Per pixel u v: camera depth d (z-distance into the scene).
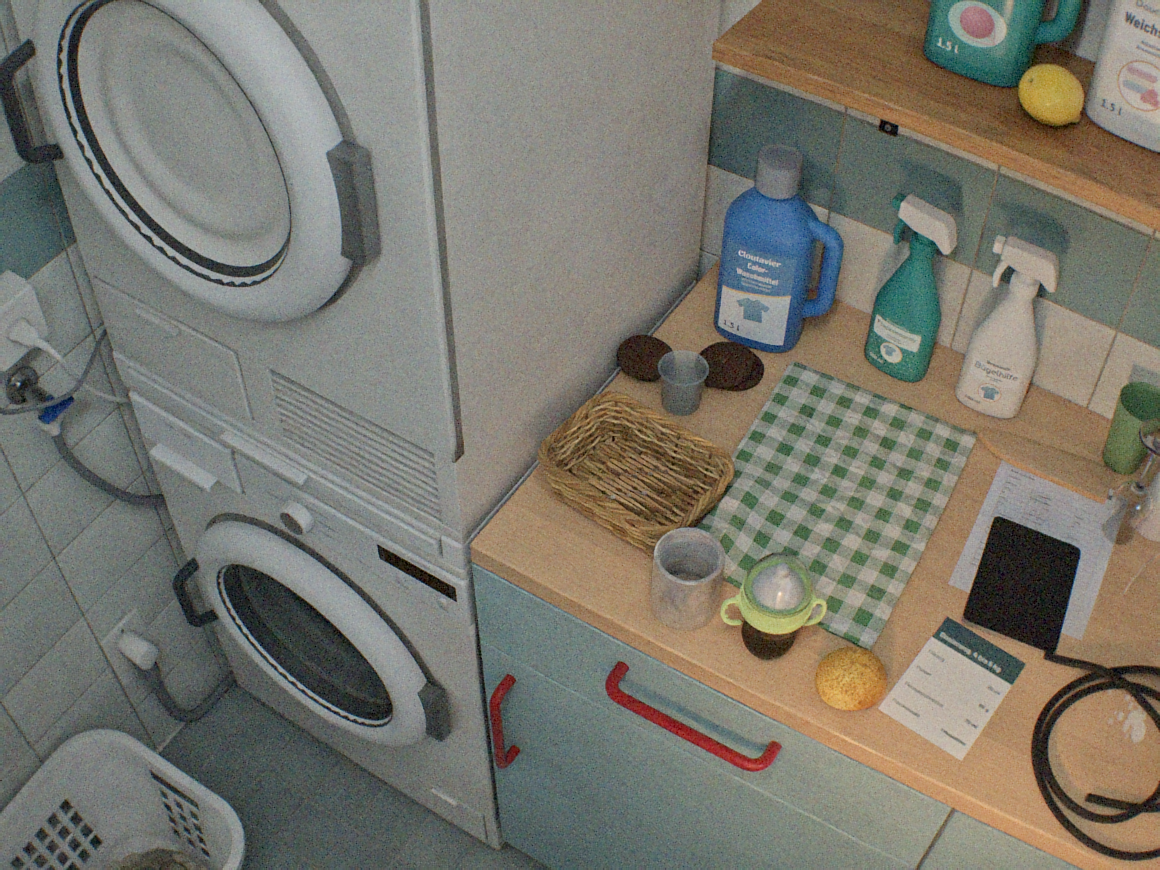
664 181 1.510
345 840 2.111
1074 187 1.111
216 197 1.244
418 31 0.957
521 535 1.422
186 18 1.016
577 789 1.697
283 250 1.198
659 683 1.377
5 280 1.458
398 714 1.767
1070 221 1.405
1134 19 1.060
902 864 1.351
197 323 1.457
